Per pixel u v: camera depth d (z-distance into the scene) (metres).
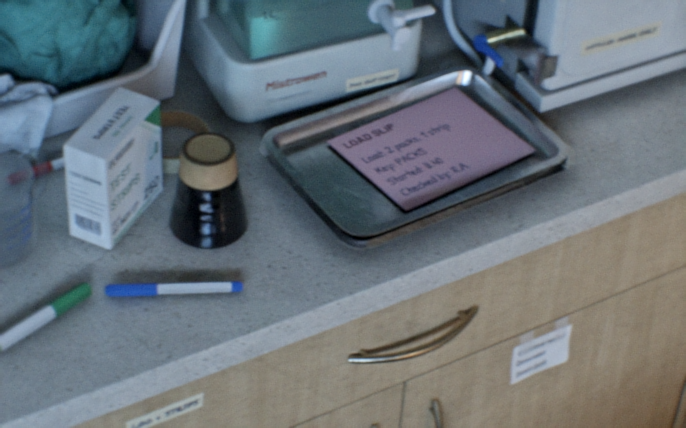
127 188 1.712
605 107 1.951
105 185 1.666
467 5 1.978
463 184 1.806
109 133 1.675
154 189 1.776
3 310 1.648
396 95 1.895
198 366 1.630
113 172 1.671
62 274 1.691
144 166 1.734
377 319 1.779
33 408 1.552
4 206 1.751
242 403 1.744
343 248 1.743
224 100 1.865
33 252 1.714
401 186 1.790
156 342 1.626
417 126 1.873
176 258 1.718
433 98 1.916
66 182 1.800
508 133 1.877
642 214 1.926
